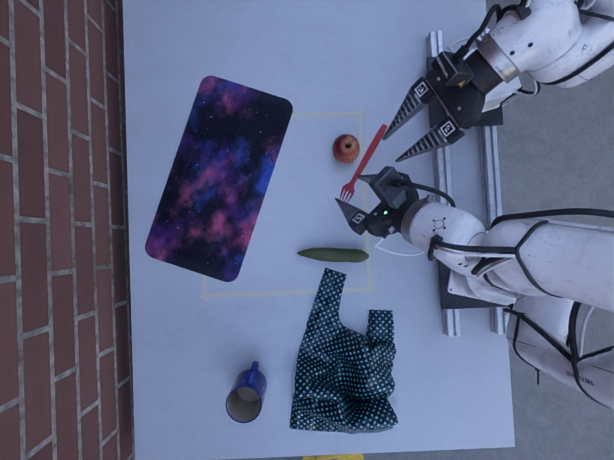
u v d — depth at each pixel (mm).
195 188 839
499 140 1734
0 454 513
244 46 853
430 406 819
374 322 815
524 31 429
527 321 499
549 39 428
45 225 628
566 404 1685
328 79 849
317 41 853
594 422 1681
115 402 817
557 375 436
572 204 1721
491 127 813
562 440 1679
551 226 366
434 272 830
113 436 802
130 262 836
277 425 820
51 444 613
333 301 820
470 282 718
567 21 414
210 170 840
